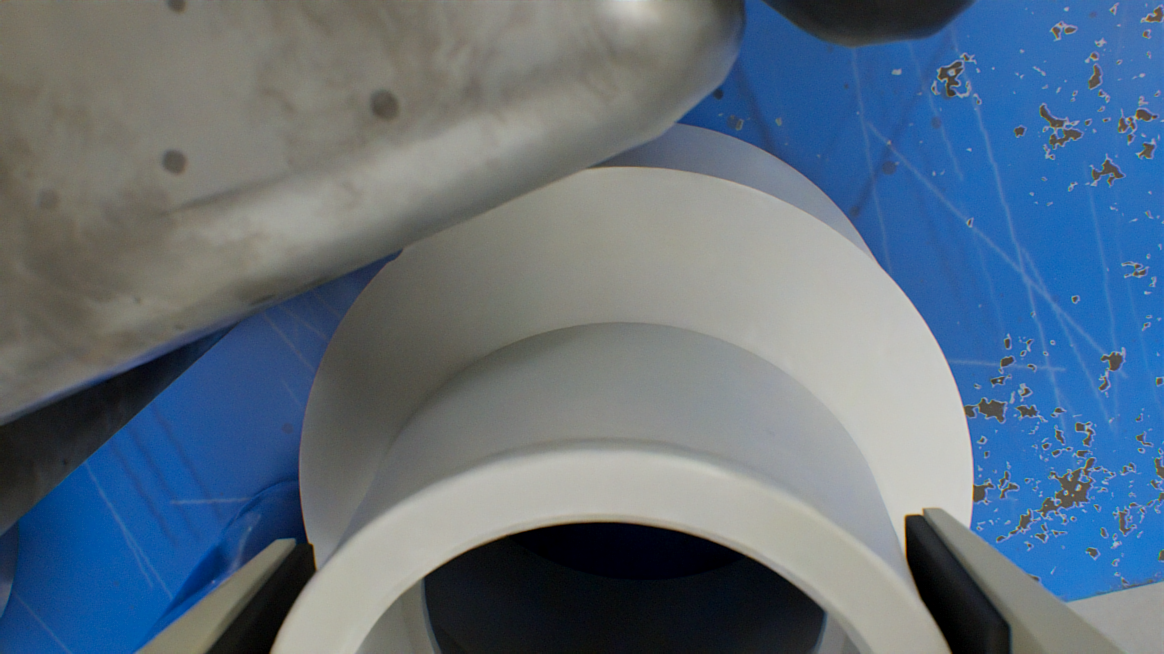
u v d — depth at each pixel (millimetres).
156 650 108
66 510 231
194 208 97
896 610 105
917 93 200
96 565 234
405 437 135
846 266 154
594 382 121
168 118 95
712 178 156
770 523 103
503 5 91
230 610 117
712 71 97
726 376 128
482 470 104
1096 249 205
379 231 100
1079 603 1047
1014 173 202
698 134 195
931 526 132
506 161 97
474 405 125
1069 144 201
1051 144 201
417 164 96
